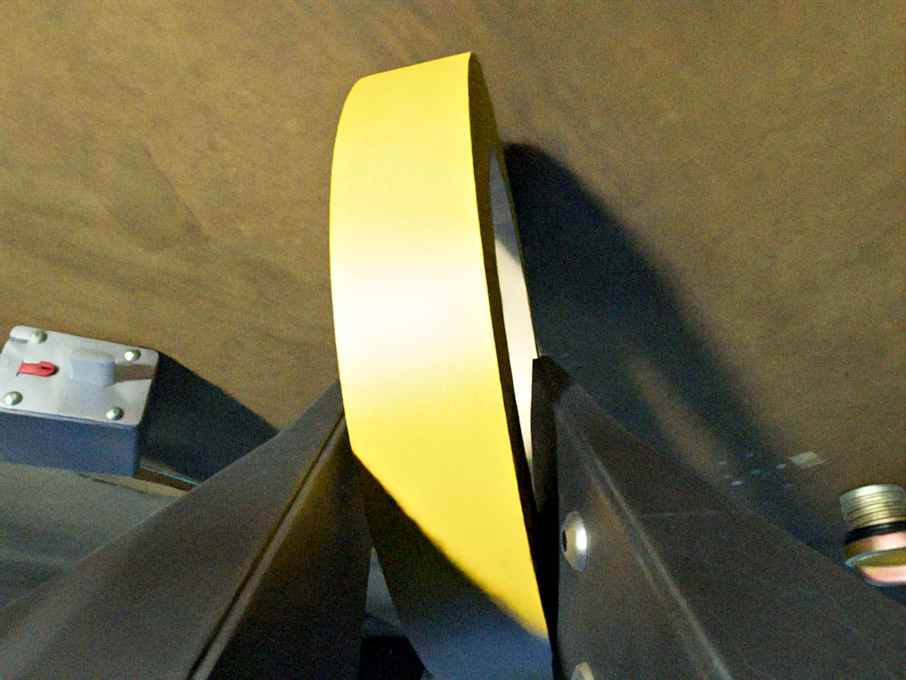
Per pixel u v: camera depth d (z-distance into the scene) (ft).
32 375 0.633
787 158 0.495
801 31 0.405
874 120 0.467
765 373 0.795
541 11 0.389
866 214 0.552
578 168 0.498
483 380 0.212
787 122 0.466
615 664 0.174
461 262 0.219
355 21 0.391
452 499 0.220
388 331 0.220
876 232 0.573
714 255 0.594
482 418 0.213
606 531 0.180
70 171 0.486
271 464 0.198
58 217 0.528
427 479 0.220
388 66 0.418
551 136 0.470
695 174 0.507
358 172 0.243
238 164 0.485
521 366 0.513
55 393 0.634
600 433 0.219
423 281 0.220
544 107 0.449
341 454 0.225
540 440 0.279
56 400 0.631
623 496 0.179
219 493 0.181
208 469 1.017
